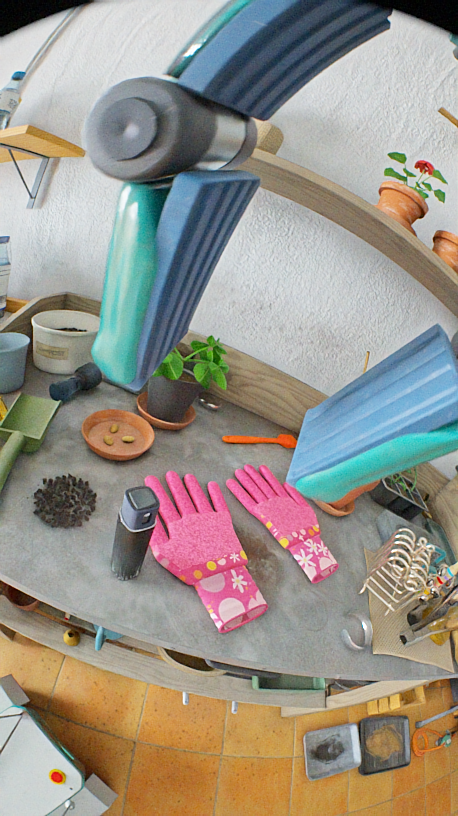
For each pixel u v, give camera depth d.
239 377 0.629
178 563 0.307
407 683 0.553
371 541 0.525
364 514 0.584
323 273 0.474
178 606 0.286
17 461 0.310
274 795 0.691
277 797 0.686
